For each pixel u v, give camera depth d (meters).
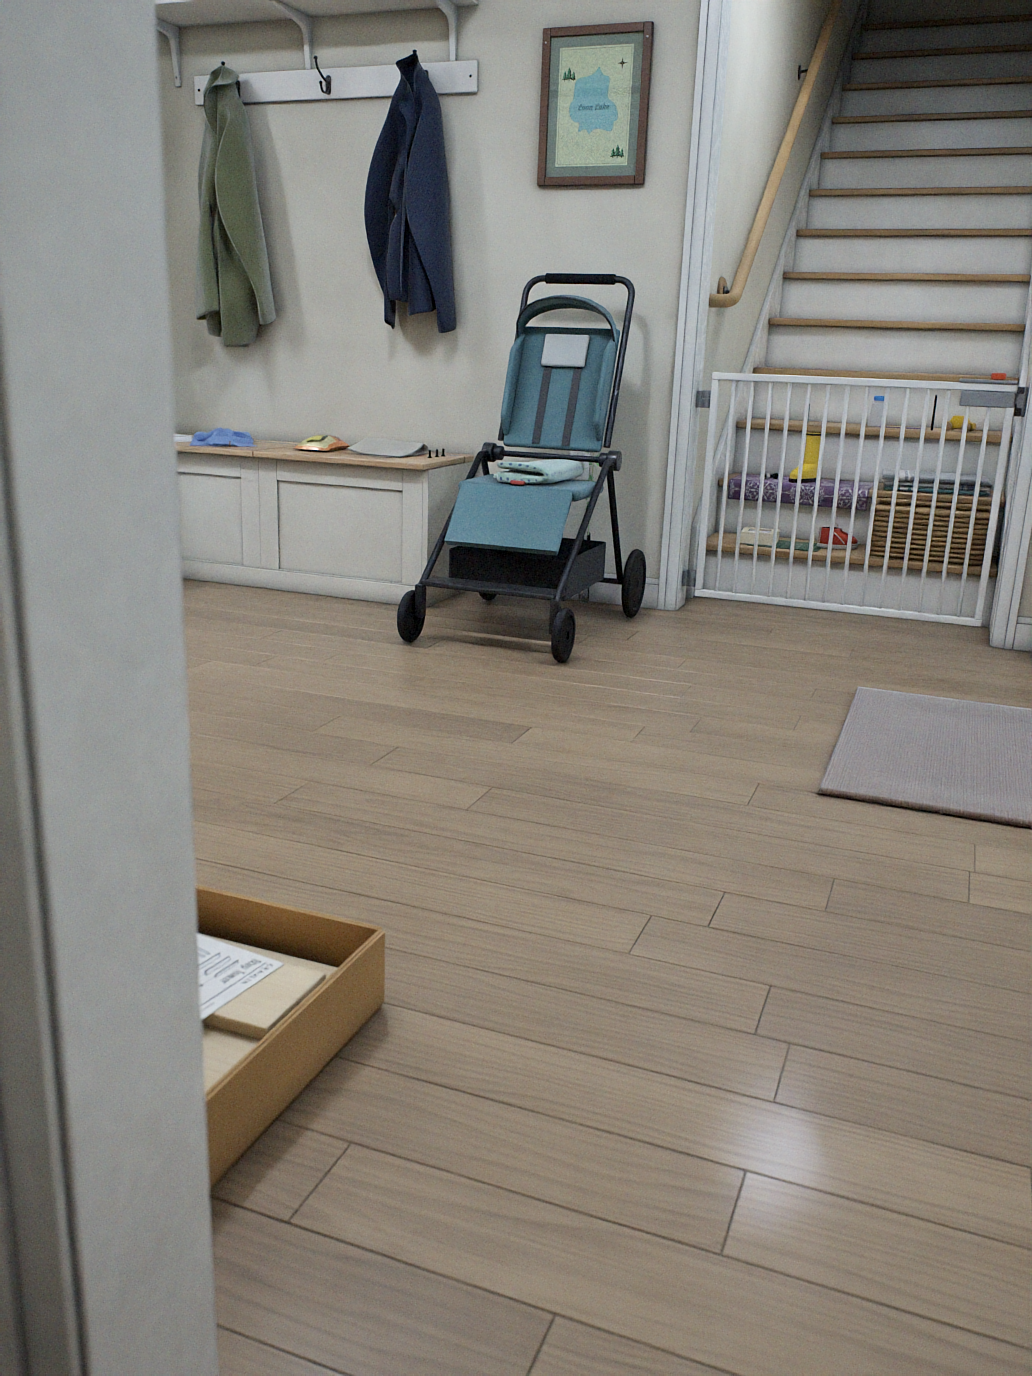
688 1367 0.960
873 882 1.867
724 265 3.869
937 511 3.679
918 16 6.144
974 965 1.620
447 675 2.957
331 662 3.038
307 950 1.484
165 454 0.639
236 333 3.987
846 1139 1.249
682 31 3.361
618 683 2.940
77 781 0.608
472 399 3.878
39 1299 0.673
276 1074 1.222
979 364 4.454
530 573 3.234
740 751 2.465
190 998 0.733
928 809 2.164
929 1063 1.390
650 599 3.809
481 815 2.079
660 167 3.476
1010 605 3.412
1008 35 5.857
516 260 3.706
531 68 3.542
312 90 3.797
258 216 3.875
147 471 0.627
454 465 3.767
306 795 2.142
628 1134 1.244
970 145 5.380
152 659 0.652
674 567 3.756
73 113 0.544
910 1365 0.970
